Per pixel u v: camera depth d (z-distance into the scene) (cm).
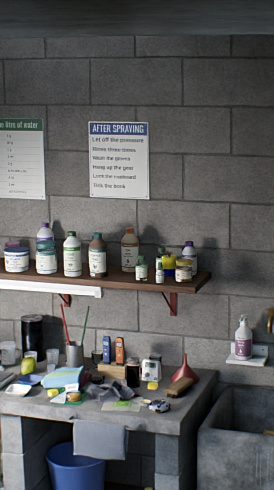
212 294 396.8
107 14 140.4
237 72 373.3
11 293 428.1
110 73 390.5
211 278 395.4
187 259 378.6
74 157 403.8
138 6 138.6
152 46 382.2
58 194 409.9
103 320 415.9
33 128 406.6
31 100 404.6
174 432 349.5
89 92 395.3
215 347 401.5
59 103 400.7
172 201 393.8
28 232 418.6
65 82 397.8
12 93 406.8
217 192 386.6
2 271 399.4
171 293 401.7
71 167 405.3
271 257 385.0
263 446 347.3
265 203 381.1
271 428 395.8
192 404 364.8
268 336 392.7
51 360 417.4
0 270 401.2
